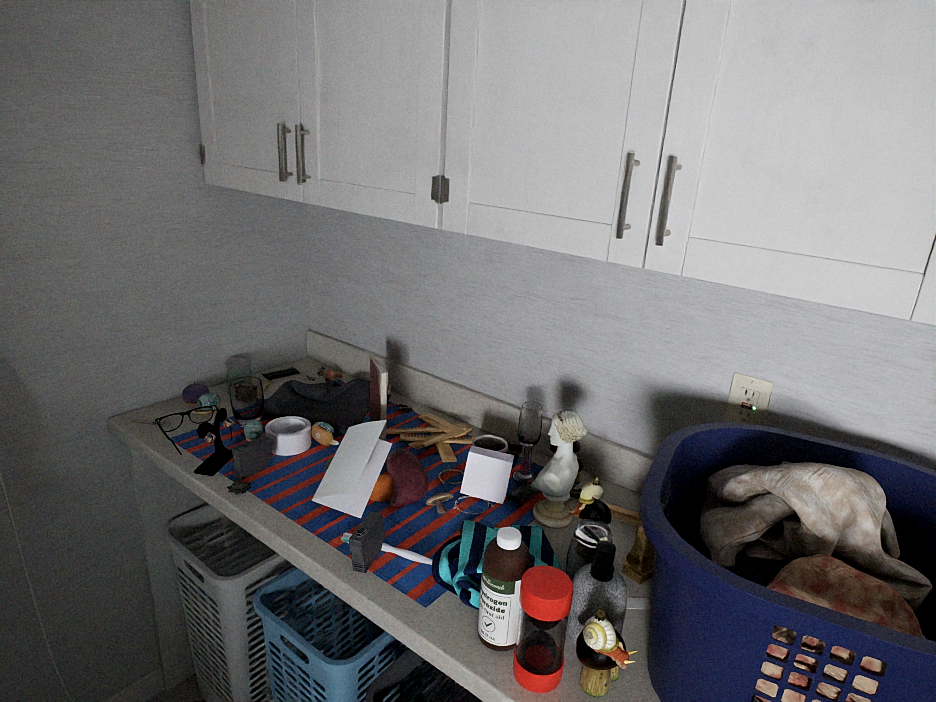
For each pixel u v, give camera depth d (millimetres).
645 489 837
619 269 1264
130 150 1414
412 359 1702
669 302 1216
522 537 1169
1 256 1274
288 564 2021
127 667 1757
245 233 1695
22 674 1530
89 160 1355
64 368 1424
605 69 868
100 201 1393
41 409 1408
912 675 631
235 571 1869
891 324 998
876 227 718
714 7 760
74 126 1316
